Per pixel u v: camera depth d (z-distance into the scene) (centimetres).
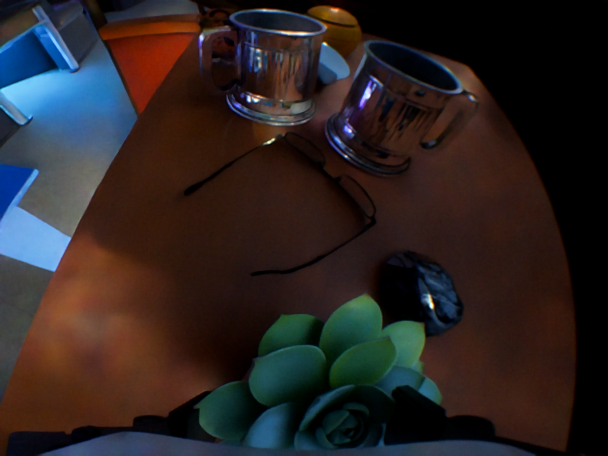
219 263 19.9
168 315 19.7
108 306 21.3
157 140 25.9
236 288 18.9
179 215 22.3
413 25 109.5
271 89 18.7
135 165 25.5
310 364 8.1
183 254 21.0
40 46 152.4
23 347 22.1
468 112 7.6
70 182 122.9
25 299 107.6
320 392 7.9
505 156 11.2
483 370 8.1
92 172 121.1
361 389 6.6
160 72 57.7
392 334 7.7
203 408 8.4
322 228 18.3
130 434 5.3
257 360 8.0
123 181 25.2
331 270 17.1
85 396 19.0
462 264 12.3
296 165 20.7
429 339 12.0
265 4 83.5
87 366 19.9
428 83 9.4
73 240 24.4
